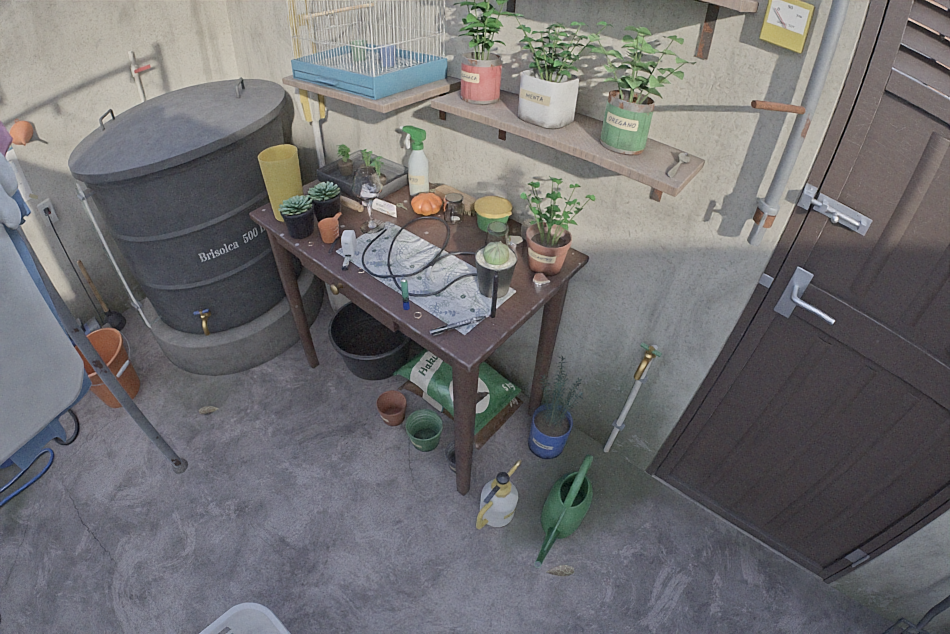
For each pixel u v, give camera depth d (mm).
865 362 926
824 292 916
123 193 1290
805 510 1272
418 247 1325
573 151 948
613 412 1643
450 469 1694
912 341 809
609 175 1151
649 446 1609
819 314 895
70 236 1759
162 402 1804
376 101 1110
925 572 982
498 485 1392
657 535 1515
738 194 948
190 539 1396
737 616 1280
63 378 611
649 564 1438
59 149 1531
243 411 1813
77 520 1351
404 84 1163
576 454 1757
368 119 1647
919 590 1020
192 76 1916
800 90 734
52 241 1684
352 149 1815
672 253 1151
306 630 1234
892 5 518
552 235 1258
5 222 447
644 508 1593
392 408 1871
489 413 1743
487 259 1110
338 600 1318
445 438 1789
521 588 1384
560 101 960
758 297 1043
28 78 1251
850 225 799
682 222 1084
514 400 1891
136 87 1709
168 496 1500
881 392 924
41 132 1419
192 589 1269
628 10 871
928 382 804
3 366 519
